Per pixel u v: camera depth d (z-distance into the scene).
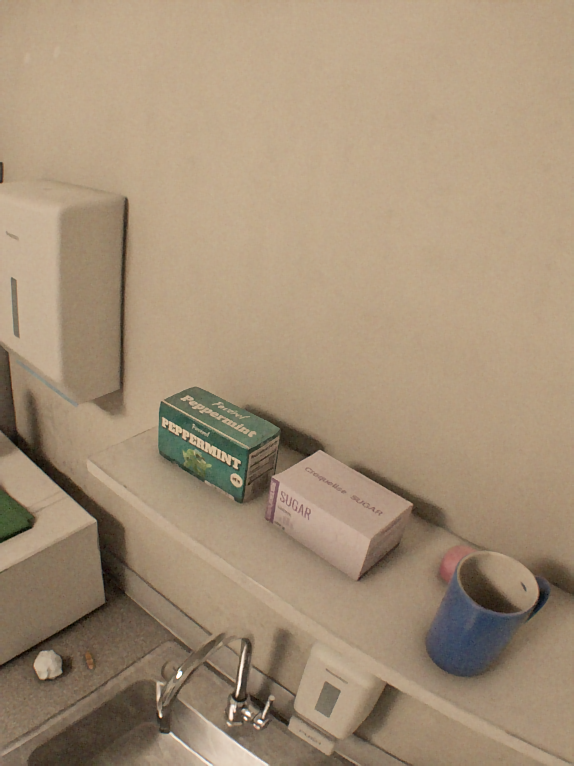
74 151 0.869
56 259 0.757
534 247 0.476
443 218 0.526
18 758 0.777
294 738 0.930
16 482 1.100
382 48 0.499
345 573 0.550
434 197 0.525
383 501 0.570
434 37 0.460
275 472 0.694
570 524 0.528
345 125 0.558
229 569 0.548
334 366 0.668
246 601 0.934
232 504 0.629
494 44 0.426
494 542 0.595
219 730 0.932
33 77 0.896
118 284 0.865
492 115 0.457
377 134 0.539
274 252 0.672
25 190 0.819
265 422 0.648
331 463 0.621
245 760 0.910
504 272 0.504
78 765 0.929
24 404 1.277
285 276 0.673
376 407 0.647
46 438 1.248
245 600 0.934
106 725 0.969
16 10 0.883
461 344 0.556
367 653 0.462
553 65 0.398
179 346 0.837
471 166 0.489
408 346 0.597
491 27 0.419
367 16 0.493
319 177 0.600
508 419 0.546
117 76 0.751
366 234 0.587
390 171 0.545
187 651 1.096
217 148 0.677
